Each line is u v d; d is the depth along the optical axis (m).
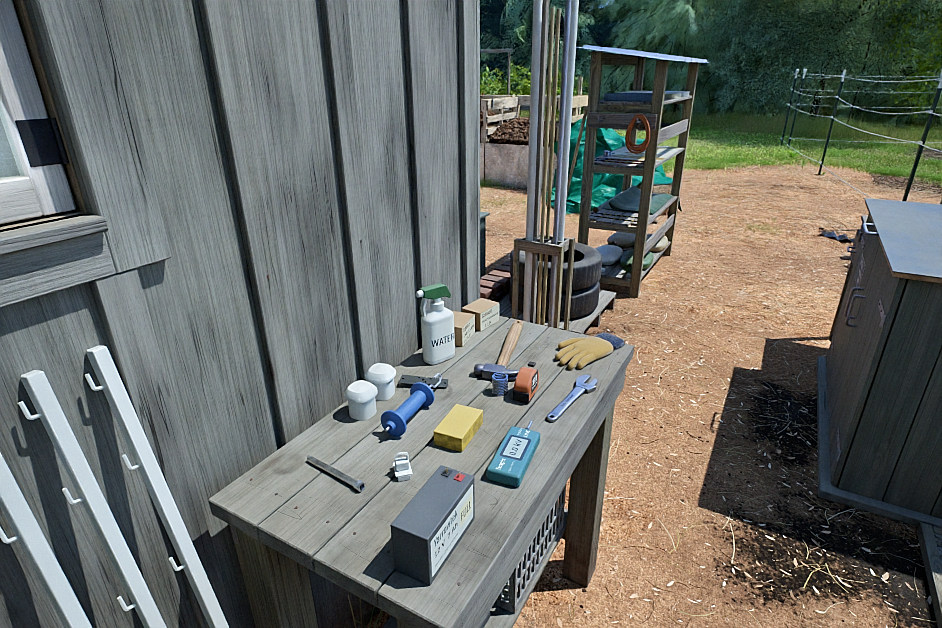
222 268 0.989
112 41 0.746
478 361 1.445
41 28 0.683
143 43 0.799
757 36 15.822
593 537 1.717
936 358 1.835
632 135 4.777
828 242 5.339
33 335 0.751
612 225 3.981
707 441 2.495
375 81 1.240
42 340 0.761
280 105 1.028
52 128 0.742
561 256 2.867
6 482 0.712
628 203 4.427
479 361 1.444
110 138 0.768
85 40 0.719
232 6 0.889
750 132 14.002
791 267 4.676
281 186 1.068
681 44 18.072
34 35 0.701
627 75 19.427
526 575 1.499
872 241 2.471
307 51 1.058
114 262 0.806
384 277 1.414
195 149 0.900
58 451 0.774
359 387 1.192
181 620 1.065
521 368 1.274
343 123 1.155
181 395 0.968
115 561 0.826
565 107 2.694
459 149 1.606
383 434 1.157
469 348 1.513
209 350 0.999
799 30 14.270
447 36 1.444
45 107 0.745
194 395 0.991
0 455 0.709
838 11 14.788
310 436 1.153
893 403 1.948
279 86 1.018
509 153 7.823
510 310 3.619
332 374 1.311
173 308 0.922
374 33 1.207
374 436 1.151
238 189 0.968
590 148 3.855
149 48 0.807
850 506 2.119
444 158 1.546
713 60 16.681
